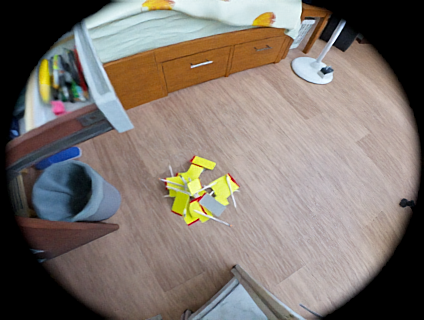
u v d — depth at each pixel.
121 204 0.795
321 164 0.952
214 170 0.894
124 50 0.708
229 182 0.854
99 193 0.562
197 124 1.001
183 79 1.010
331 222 0.824
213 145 0.953
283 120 1.056
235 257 0.738
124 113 0.220
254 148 0.962
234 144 0.964
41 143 0.199
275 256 0.748
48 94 0.239
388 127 1.119
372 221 0.836
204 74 1.053
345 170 0.948
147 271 0.690
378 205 0.874
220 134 0.984
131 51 0.728
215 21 0.791
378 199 0.889
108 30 0.598
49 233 0.383
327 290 0.692
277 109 1.088
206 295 0.668
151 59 0.792
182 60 0.884
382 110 1.186
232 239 0.768
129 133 0.948
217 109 1.054
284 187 0.883
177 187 0.807
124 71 0.779
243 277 0.567
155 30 0.702
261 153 0.953
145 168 0.874
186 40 0.811
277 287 0.695
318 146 0.998
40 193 0.558
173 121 0.998
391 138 1.080
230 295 0.554
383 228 0.822
